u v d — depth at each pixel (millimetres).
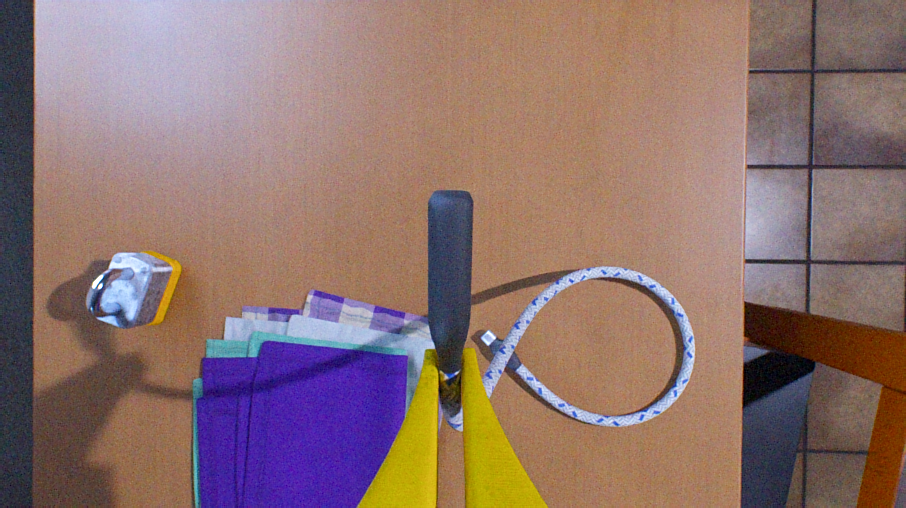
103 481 362
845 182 1225
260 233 354
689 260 341
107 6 357
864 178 1223
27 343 590
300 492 338
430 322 142
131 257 327
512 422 348
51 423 363
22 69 579
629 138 342
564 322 346
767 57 1230
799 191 1230
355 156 351
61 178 361
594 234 344
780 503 928
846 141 1224
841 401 1232
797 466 1239
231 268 356
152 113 357
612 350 344
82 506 363
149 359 359
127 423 360
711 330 341
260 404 340
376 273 351
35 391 363
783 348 543
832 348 469
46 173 361
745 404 928
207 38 354
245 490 341
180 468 359
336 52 350
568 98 344
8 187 564
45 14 360
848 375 1231
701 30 339
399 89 349
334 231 352
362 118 350
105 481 362
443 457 350
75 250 361
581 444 346
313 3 351
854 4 1219
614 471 345
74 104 359
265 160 354
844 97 1223
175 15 355
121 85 358
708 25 339
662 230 342
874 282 1225
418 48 348
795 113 1229
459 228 133
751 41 1231
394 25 348
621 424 339
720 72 339
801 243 1232
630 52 341
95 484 362
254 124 354
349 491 335
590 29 342
